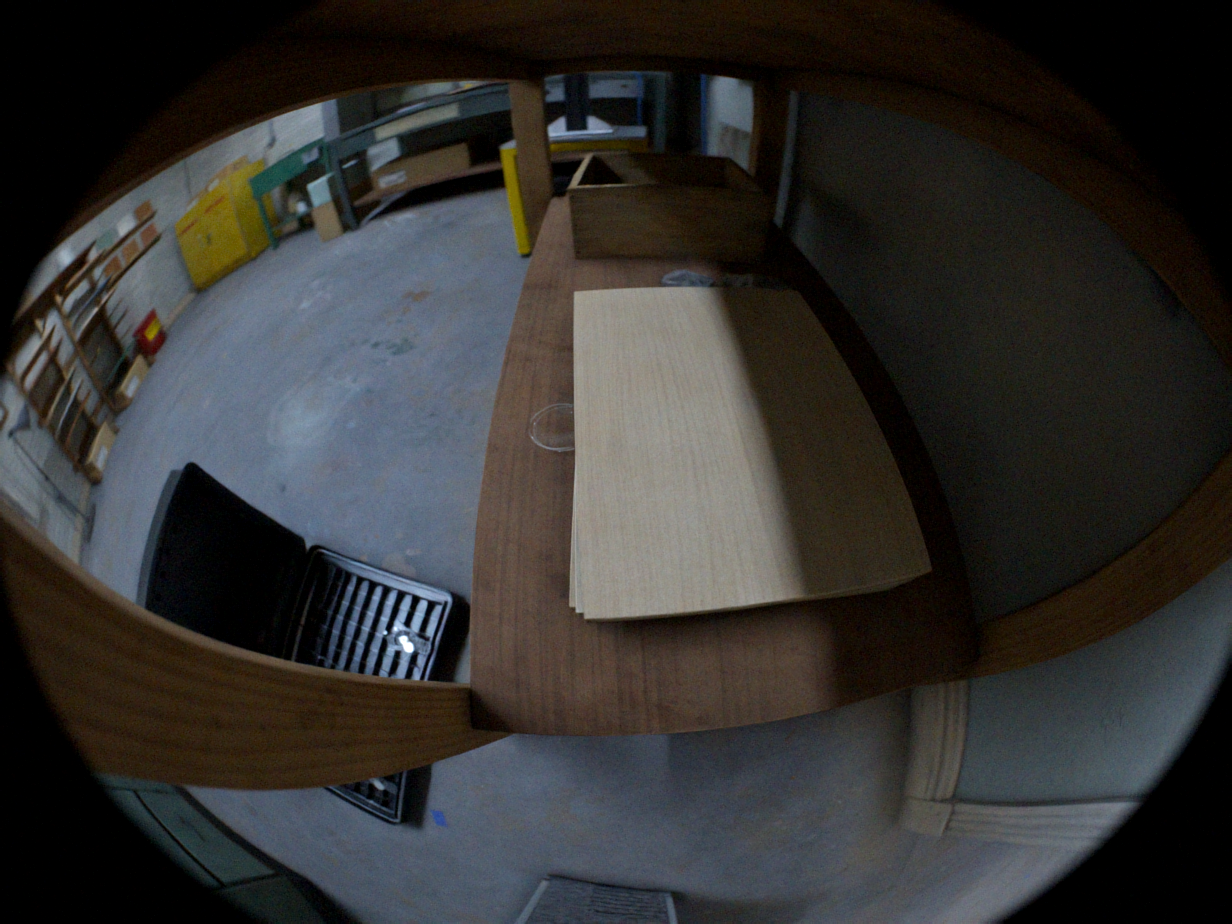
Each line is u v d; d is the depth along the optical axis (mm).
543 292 594
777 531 330
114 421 1068
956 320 450
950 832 190
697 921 235
